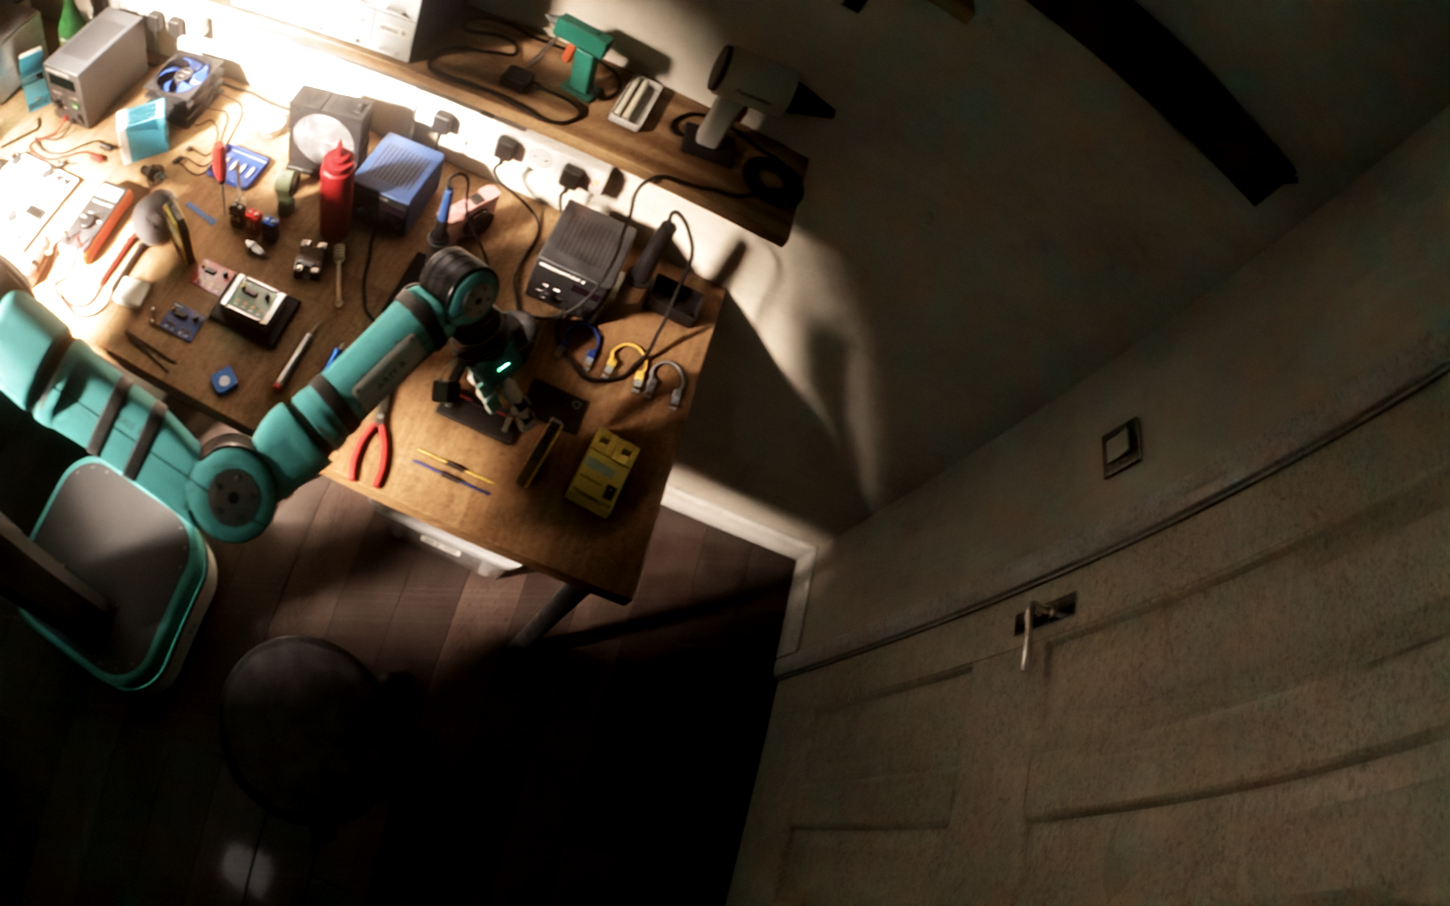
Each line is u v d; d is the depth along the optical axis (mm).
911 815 1274
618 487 1112
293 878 1325
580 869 1629
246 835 1318
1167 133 872
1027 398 1434
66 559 1158
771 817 1731
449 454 1051
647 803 1771
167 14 952
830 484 1874
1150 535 1042
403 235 1144
